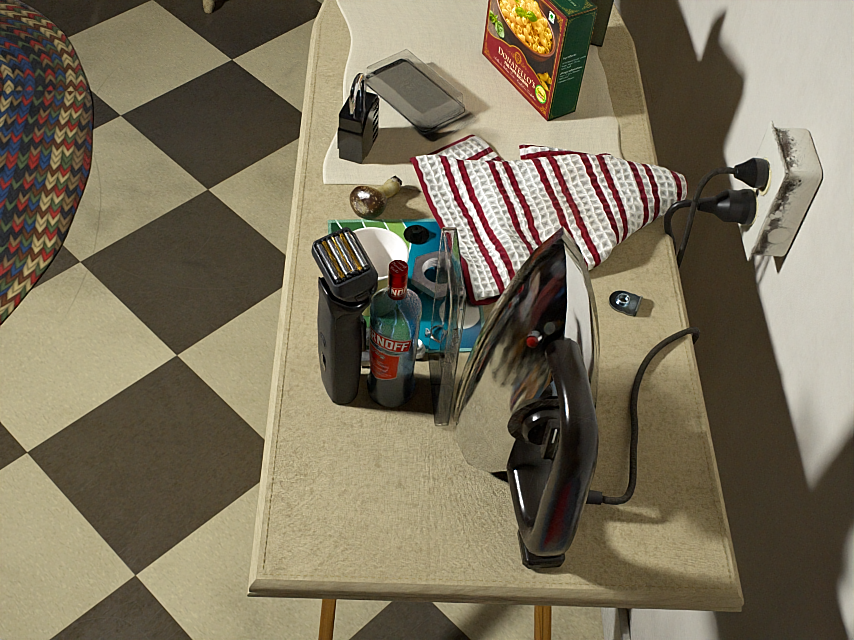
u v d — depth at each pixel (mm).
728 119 1223
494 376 780
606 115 1159
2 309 2001
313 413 894
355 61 1191
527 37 1121
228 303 2050
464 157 1099
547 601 819
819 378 945
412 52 1209
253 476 1816
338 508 840
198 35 2563
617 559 828
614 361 950
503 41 1164
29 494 1769
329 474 859
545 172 1058
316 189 1062
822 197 956
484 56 1213
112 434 1851
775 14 1091
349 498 846
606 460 884
